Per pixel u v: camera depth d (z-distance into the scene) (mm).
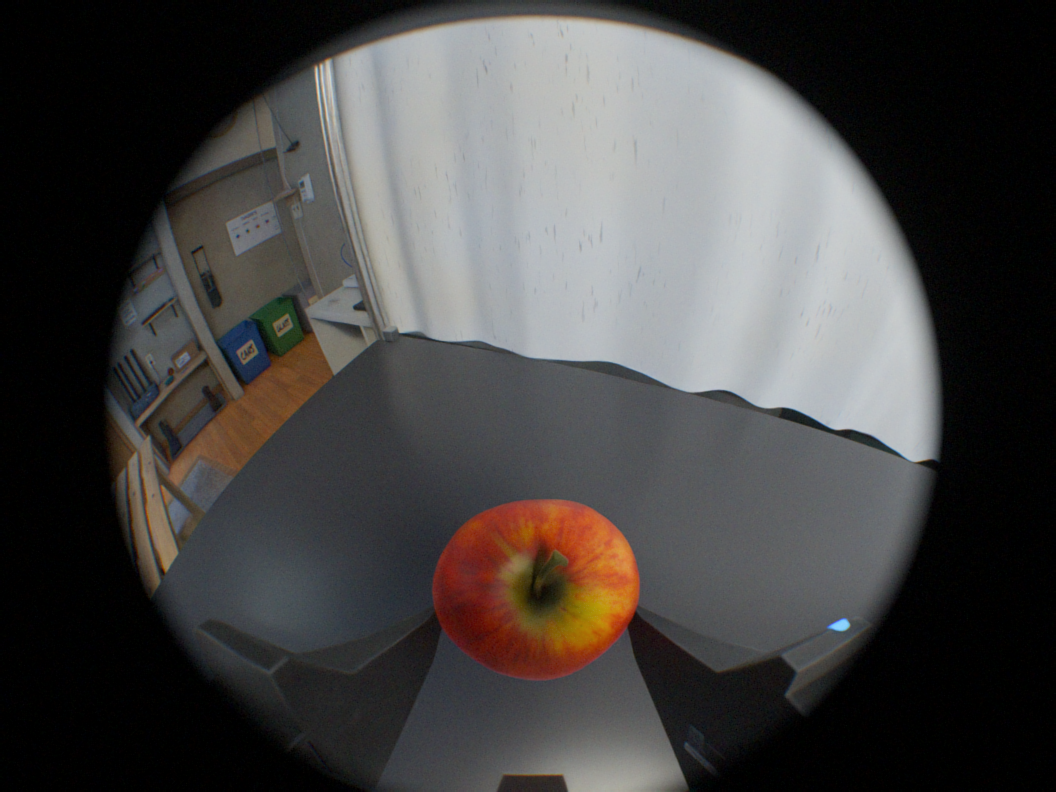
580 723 129
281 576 204
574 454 286
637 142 205
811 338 235
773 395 289
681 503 237
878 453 224
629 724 123
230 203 1615
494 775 103
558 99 191
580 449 289
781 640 137
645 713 127
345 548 228
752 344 279
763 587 172
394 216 352
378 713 52
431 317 429
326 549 227
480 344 723
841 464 229
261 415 1823
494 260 338
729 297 251
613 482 260
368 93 229
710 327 276
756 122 134
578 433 303
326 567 214
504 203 283
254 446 1599
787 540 193
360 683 51
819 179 135
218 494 1321
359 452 306
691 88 141
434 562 220
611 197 251
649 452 279
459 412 338
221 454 1564
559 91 185
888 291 148
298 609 184
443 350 430
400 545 231
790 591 162
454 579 82
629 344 351
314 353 2356
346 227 351
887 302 154
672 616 174
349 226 344
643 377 578
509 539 86
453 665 163
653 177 220
